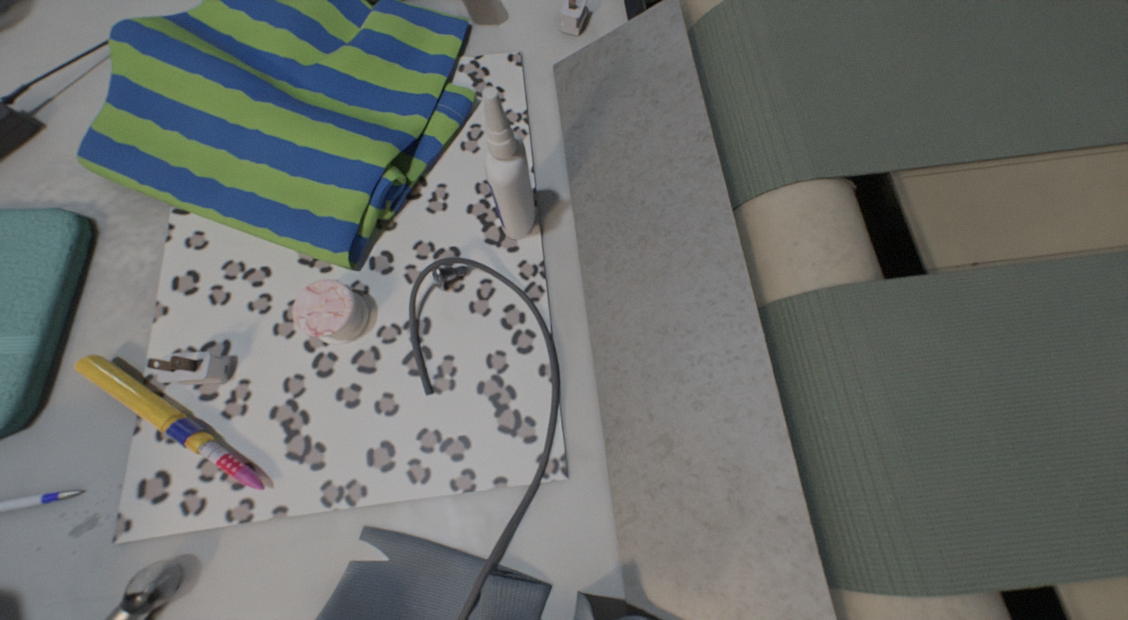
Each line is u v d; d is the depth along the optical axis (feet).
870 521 0.712
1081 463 0.722
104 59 1.225
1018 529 0.692
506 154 0.820
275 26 1.186
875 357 0.767
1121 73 0.952
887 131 0.905
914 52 0.966
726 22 1.015
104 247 1.067
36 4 1.273
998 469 0.717
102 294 1.034
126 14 1.271
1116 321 0.793
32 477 0.920
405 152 1.123
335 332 0.928
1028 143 0.900
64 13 1.266
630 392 0.937
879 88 0.937
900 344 0.775
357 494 0.907
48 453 0.933
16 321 0.961
